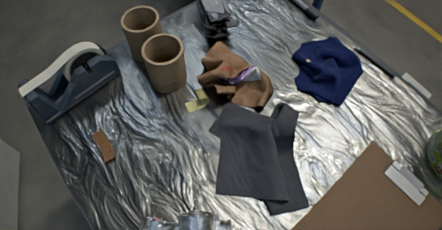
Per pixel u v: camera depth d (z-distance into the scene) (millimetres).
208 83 679
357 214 536
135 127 627
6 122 1579
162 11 1997
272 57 720
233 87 635
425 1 2128
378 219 530
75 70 600
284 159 592
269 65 708
